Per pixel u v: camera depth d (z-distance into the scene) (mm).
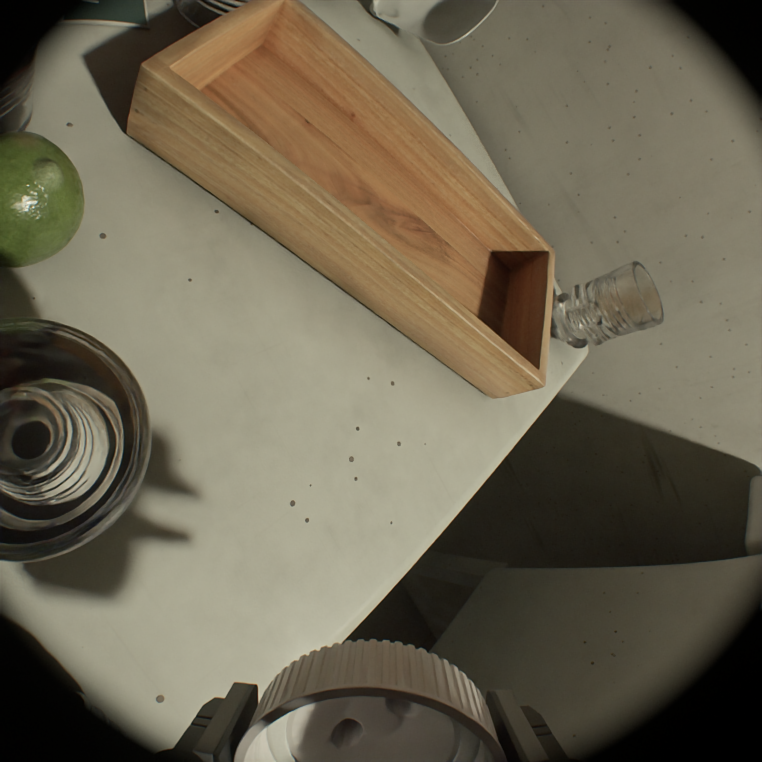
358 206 282
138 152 207
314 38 261
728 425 406
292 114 271
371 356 264
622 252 421
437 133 298
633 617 335
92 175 189
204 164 206
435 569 625
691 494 461
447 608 958
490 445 309
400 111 290
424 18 403
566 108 400
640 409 471
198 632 161
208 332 205
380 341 273
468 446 295
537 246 353
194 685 153
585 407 521
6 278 155
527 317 327
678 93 327
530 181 458
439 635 1046
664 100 338
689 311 396
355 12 384
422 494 257
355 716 108
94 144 193
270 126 255
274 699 88
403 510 244
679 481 467
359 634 946
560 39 374
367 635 957
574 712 277
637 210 395
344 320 259
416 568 664
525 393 358
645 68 336
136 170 204
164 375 186
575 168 420
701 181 345
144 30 229
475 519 757
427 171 325
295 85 281
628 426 489
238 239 230
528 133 437
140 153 208
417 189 331
